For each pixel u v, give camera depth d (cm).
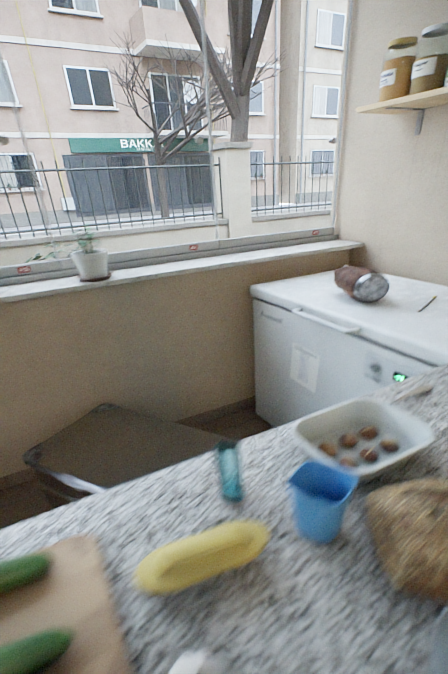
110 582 42.2
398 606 38.6
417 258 166.1
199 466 59.0
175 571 39.5
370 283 126.7
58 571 42.2
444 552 37.2
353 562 43.1
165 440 137.6
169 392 180.7
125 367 163.8
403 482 54.0
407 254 169.6
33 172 127.4
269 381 175.5
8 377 141.9
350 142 176.1
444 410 69.9
